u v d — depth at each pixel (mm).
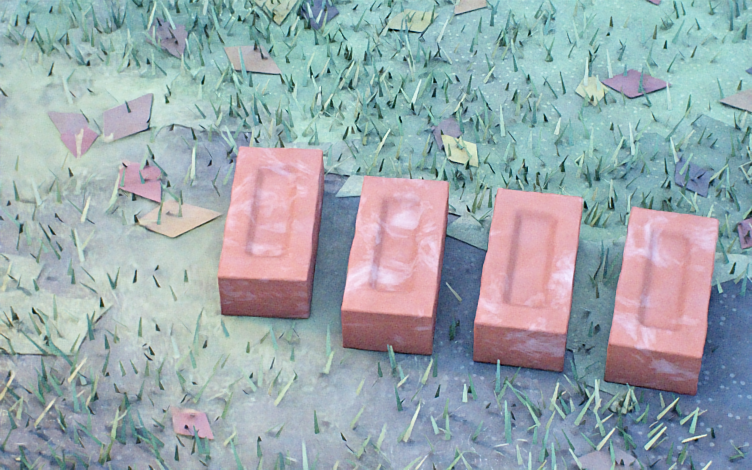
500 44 2338
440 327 1985
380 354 1957
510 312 1913
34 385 1922
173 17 2371
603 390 1920
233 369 1940
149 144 2196
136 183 2137
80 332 1973
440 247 1981
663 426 1884
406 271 1967
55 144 2194
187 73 2288
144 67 2296
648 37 2349
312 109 2238
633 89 2269
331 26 2359
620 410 1867
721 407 1903
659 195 2135
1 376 1930
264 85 2273
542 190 2140
